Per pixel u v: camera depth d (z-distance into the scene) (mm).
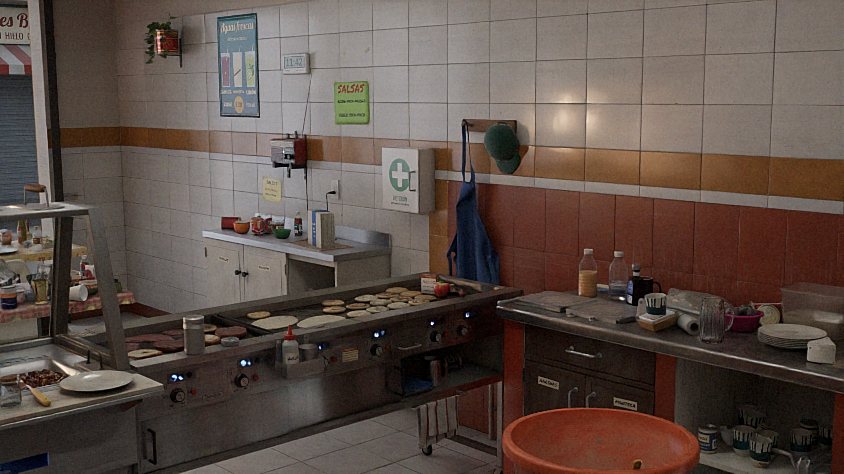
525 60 4853
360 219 5931
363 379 3967
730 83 4056
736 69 4030
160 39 7069
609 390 3905
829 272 3829
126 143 8080
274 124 6495
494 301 4323
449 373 4538
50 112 7665
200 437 3469
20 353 3428
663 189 4344
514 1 4867
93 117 7987
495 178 5081
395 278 4728
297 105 6285
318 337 3694
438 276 4529
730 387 3937
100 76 7991
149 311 8080
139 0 7691
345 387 3908
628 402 3842
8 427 2744
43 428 2999
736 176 4079
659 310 3765
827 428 3736
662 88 4296
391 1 5531
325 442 5196
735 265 4123
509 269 5074
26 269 6067
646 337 3691
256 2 6520
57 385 3049
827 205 3807
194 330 3349
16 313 4923
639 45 4360
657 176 4360
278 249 5853
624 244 4528
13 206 3246
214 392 3462
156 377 3304
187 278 7559
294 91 6295
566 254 4786
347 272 5555
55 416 2831
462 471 4788
